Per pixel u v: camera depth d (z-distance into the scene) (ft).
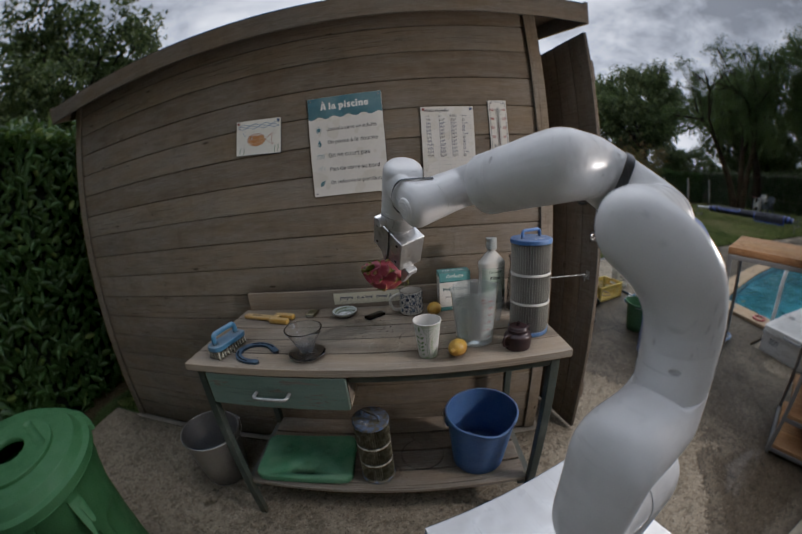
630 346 6.555
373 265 2.309
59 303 4.684
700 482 2.450
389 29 3.541
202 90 3.724
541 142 0.947
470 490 3.652
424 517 3.283
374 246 4.144
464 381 4.538
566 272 4.537
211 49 3.264
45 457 1.217
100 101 3.708
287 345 3.147
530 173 0.994
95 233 4.218
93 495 1.399
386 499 3.632
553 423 4.708
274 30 3.190
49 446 1.342
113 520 1.514
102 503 1.460
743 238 3.553
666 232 0.575
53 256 4.505
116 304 4.493
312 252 4.181
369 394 4.623
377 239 2.313
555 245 4.752
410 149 3.877
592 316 4.018
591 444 0.657
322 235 4.167
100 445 3.809
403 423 4.343
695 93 32.925
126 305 4.484
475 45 3.556
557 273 4.767
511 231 4.058
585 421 0.727
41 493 0.921
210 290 4.345
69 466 1.308
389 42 3.582
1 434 1.133
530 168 0.987
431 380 4.550
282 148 3.900
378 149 3.869
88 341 5.316
